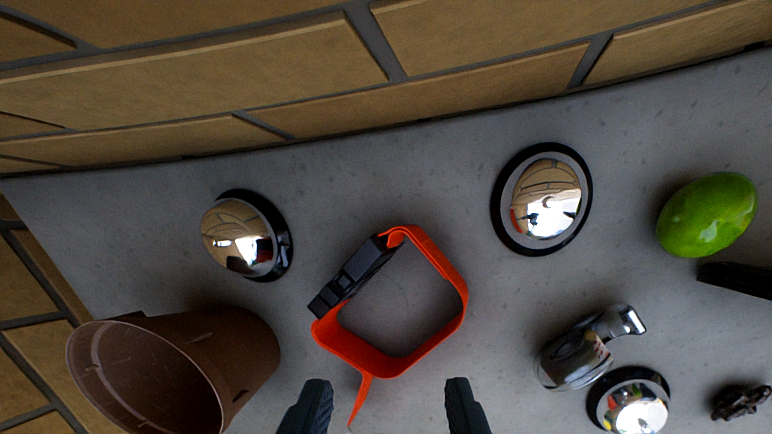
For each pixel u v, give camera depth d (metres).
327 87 0.185
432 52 0.162
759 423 0.337
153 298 0.363
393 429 0.406
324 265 0.319
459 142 0.257
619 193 0.259
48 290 0.470
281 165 0.282
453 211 0.281
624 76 0.236
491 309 0.318
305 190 0.289
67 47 0.139
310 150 0.274
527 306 0.312
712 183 0.211
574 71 0.205
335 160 0.275
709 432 0.349
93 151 0.269
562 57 0.187
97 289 0.368
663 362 0.319
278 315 0.352
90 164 0.314
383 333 0.346
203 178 0.296
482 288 0.309
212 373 0.261
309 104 0.208
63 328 0.479
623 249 0.277
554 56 0.184
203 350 0.265
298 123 0.237
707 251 0.226
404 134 0.259
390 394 0.382
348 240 0.305
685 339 0.306
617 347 0.319
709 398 0.331
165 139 0.249
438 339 0.300
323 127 0.249
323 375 0.382
